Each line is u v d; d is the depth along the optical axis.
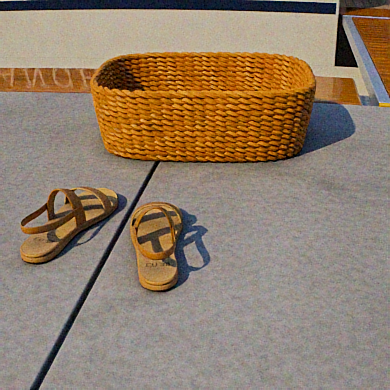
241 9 3.117
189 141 1.251
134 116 1.229
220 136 1.240
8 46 3.430
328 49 3.144
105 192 1.121
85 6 3.242
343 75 3.195
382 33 2.600
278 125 1.230
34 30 3.359
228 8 3.126
